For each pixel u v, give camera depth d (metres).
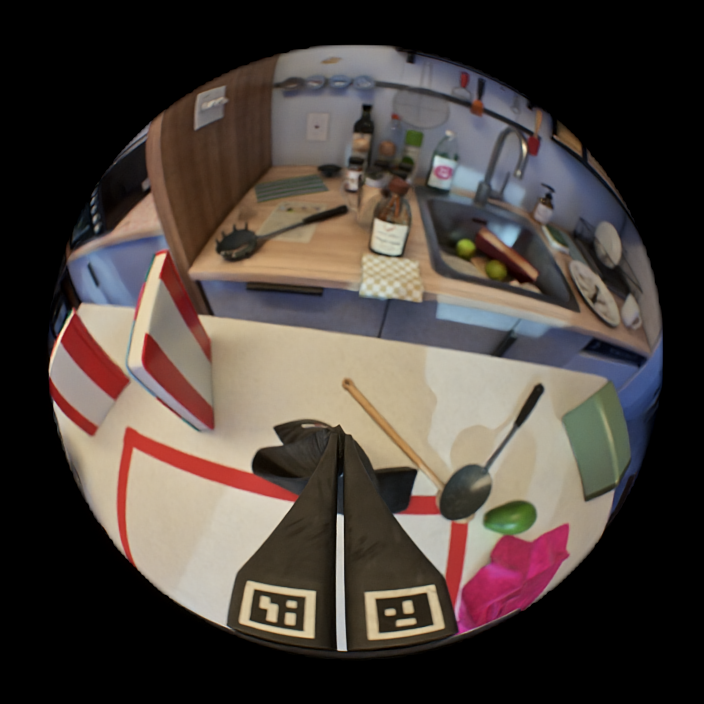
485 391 0.437
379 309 0.564
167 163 0.285
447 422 0.403
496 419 0.411
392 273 0.499
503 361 0.474
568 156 0.517
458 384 0.440
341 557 0.287
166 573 0.209
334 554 0.059
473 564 0.280
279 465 0.310
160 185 0.307
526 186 0.734
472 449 0.382
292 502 0.324
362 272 0.492
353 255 0.524
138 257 0.664
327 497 0.078
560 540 0.278
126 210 0.619
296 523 0.065
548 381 0.459
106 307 0.462
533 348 0.624
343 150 0.746
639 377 0.686
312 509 0.072
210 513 0.295
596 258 0.709
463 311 0.544
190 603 0.180
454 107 0.540
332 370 0.435
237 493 0.319
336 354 0.451
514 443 0.389
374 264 0.508
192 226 0.449
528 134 0.528
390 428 0.380
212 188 0.476
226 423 0.371
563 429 0.404
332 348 0.456
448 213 0.757
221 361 0.424
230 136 0.449
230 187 0.558
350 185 0.658
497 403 0.426
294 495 0.329
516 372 0.463
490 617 0.192
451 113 0.565
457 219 0.769
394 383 0.432
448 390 0.433
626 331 0.546
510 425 0.406
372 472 0.208
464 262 0.707
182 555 0.244
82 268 0.643
